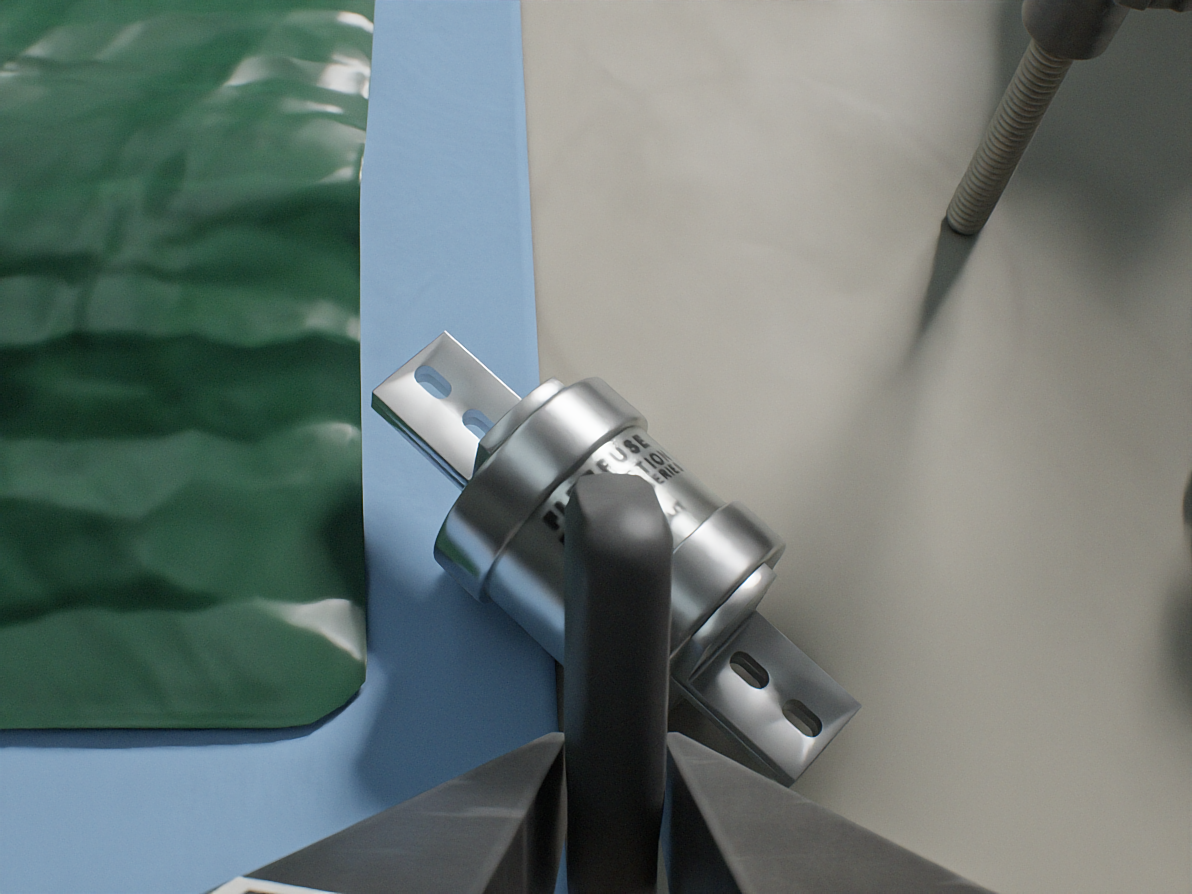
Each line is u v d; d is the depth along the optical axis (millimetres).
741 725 175
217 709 182
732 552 171
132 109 210
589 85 238
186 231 194
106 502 188
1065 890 187
